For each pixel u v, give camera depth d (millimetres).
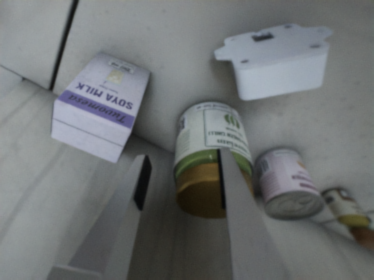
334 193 276
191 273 201
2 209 174
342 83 195
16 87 278
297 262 265
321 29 148
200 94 246
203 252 223
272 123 244
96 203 218
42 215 186
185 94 250
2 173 196
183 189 178
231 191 85
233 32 196
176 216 245
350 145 235
